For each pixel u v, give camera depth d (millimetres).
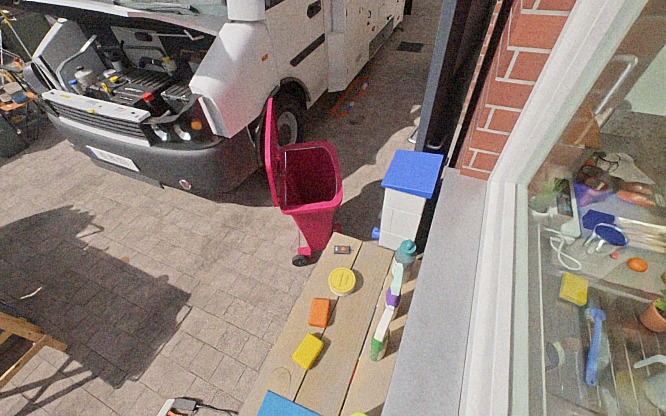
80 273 2200
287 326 1016
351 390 877
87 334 1885
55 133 3585
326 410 847
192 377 1680
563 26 675
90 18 2262
